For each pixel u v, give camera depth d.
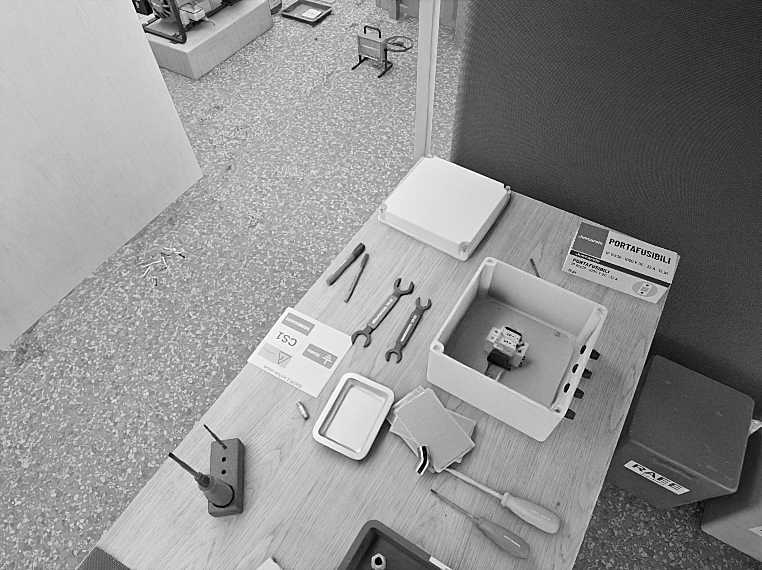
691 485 1.361
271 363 1.085
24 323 2.078
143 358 2.002
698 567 1.507
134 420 1.849
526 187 1.466
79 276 2.223
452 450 0.947
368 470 0.946
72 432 1.827
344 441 0.977
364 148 2.721
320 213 2.443
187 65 3.101
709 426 1.369
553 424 0.888
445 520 0.890
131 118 2.112
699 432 1.361
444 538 0.873
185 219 2.450
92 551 0.868
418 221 1.256
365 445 0.949
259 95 3.049
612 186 1.315
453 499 0.910
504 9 1.126
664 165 1.207
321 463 0.956
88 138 1.980
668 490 1.465
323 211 2.451
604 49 1.053
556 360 1.052
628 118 1.145
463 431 0.967
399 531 0.882
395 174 2.591
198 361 1.987
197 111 2.975
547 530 0.852
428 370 1.014
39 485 1.716
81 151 1.978
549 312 1.090
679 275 1.434
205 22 3.221
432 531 0.880
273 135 2.813
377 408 1.015
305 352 1.097
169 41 3.093
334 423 0.999
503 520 0.886
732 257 1.274
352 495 0.920
